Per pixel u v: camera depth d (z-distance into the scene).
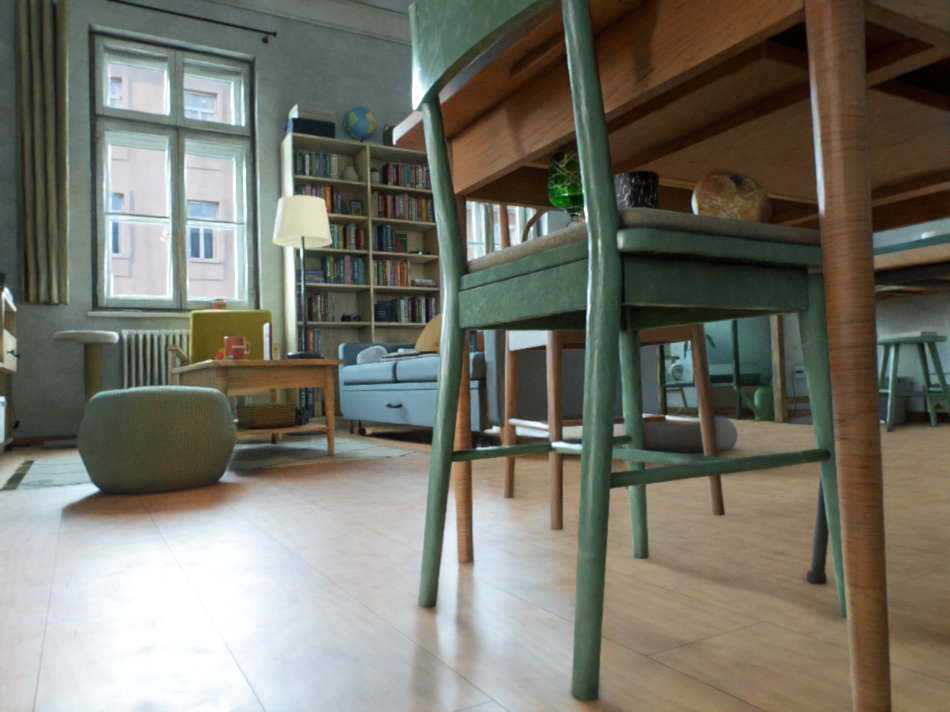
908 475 1.992
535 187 1.302
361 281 5.320
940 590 0.960
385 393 3.785
